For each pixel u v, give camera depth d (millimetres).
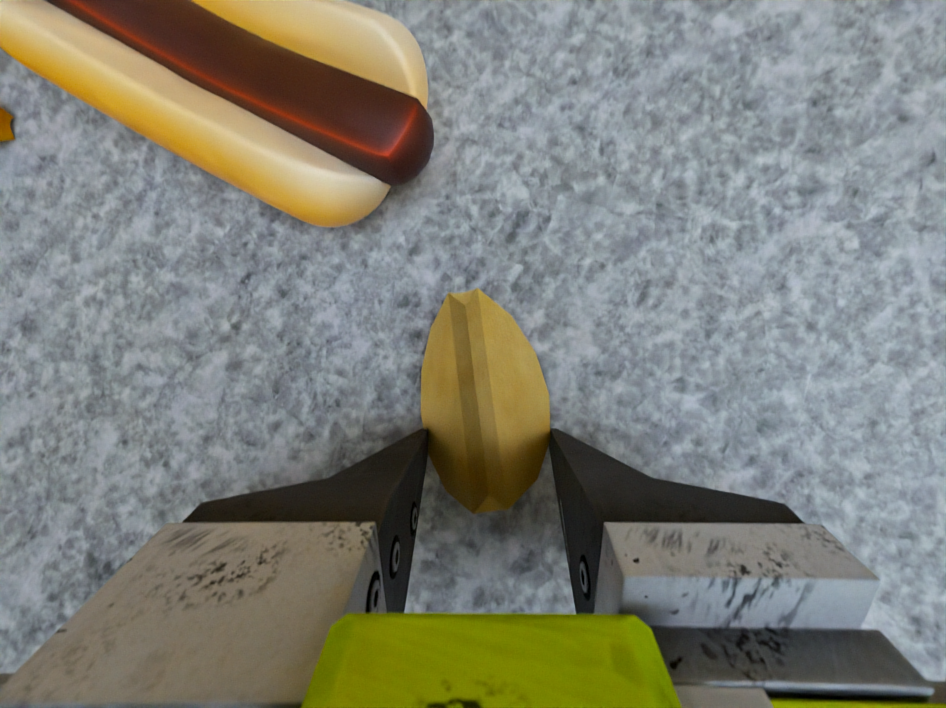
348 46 110
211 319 155
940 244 135
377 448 148
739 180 141
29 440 159
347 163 114
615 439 141
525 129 147
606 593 70
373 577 70
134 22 118
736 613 63
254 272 154
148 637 53
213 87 121
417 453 113
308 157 107
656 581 61
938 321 134
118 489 155
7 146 165
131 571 63
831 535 68
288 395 151
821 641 62
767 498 136
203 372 154
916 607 131
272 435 151
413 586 145
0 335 162
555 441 121
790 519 75
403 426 147
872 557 133
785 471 136
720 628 64
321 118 107
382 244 150
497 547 143
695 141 142
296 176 105
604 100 145
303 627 54
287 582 61
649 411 140
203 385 154
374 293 150
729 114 142
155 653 52
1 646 157
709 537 68
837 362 136
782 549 65
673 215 142
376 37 105
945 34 137
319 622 55
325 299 151
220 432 153
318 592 59
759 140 141
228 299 155
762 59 141
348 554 65
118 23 119
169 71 124
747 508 78
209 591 60
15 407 160
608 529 70
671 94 144
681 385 140
